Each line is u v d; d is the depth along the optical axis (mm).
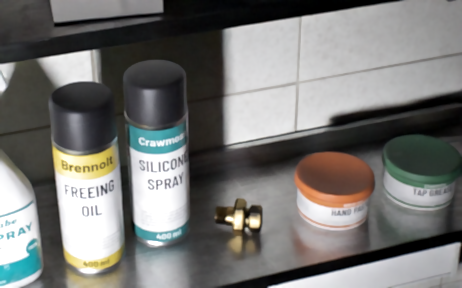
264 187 997
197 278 862
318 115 1050
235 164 1029
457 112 1092
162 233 901
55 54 663
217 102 999
